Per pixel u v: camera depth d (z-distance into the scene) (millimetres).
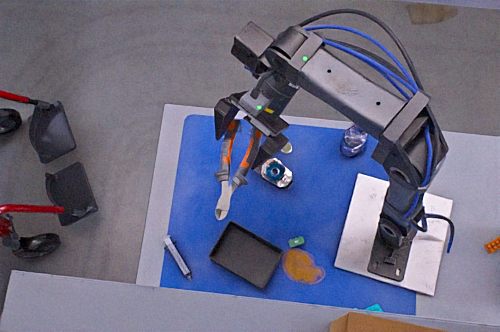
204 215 1309
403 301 1250
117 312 550
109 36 2455
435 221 1288
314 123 1370
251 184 1328
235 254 1279
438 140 895
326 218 1304
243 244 1285
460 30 2441
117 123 2343
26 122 2350
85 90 2386
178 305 551
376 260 1256
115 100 2372
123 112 2357
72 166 2169
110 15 2483
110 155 2306
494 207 1307
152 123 2341
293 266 1274
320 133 1361
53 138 2211
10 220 1913
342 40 2435
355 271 1260
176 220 1307
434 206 1298
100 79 2399
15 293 556
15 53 2438
